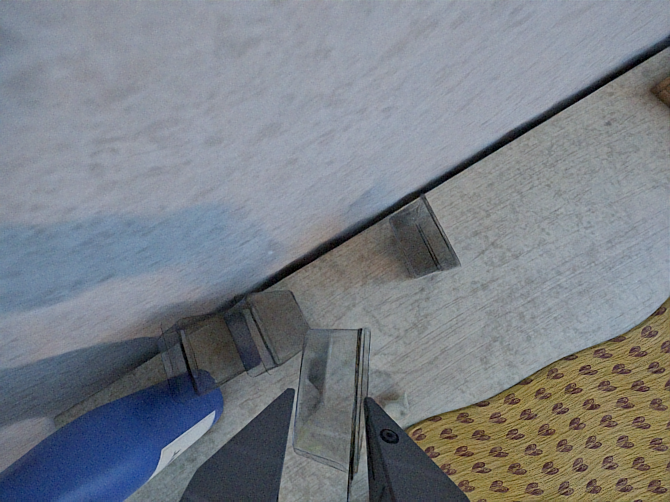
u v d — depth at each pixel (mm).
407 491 84
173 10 68
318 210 231
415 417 272
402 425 272
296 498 267
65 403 342
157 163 104
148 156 99
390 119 166
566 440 256
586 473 249
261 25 81
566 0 157
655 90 319
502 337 281
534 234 301
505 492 252
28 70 64
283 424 105
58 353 205
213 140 109
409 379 280
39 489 144
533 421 262
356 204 271
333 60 106
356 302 303
